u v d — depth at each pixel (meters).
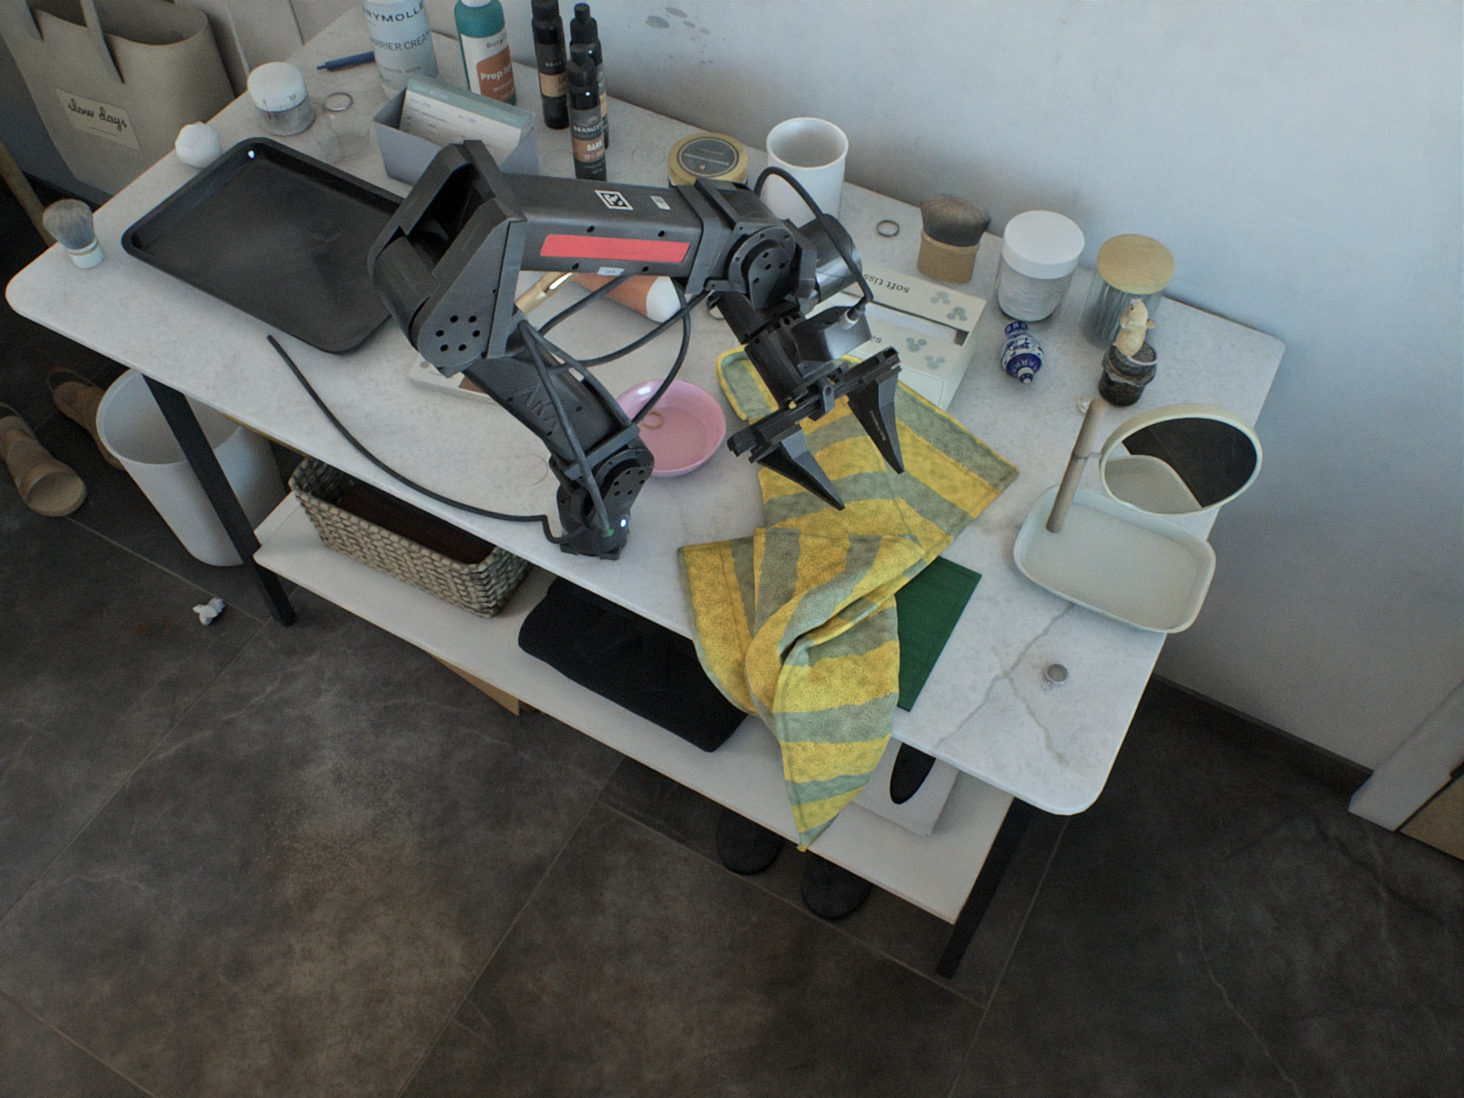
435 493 1.188
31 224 2.492
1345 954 1.715
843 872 1.759
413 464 1.215
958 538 1.174
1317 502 1.485
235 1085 1.604
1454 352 1.258
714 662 1.106
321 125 1.498
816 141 1.375
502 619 1.763
